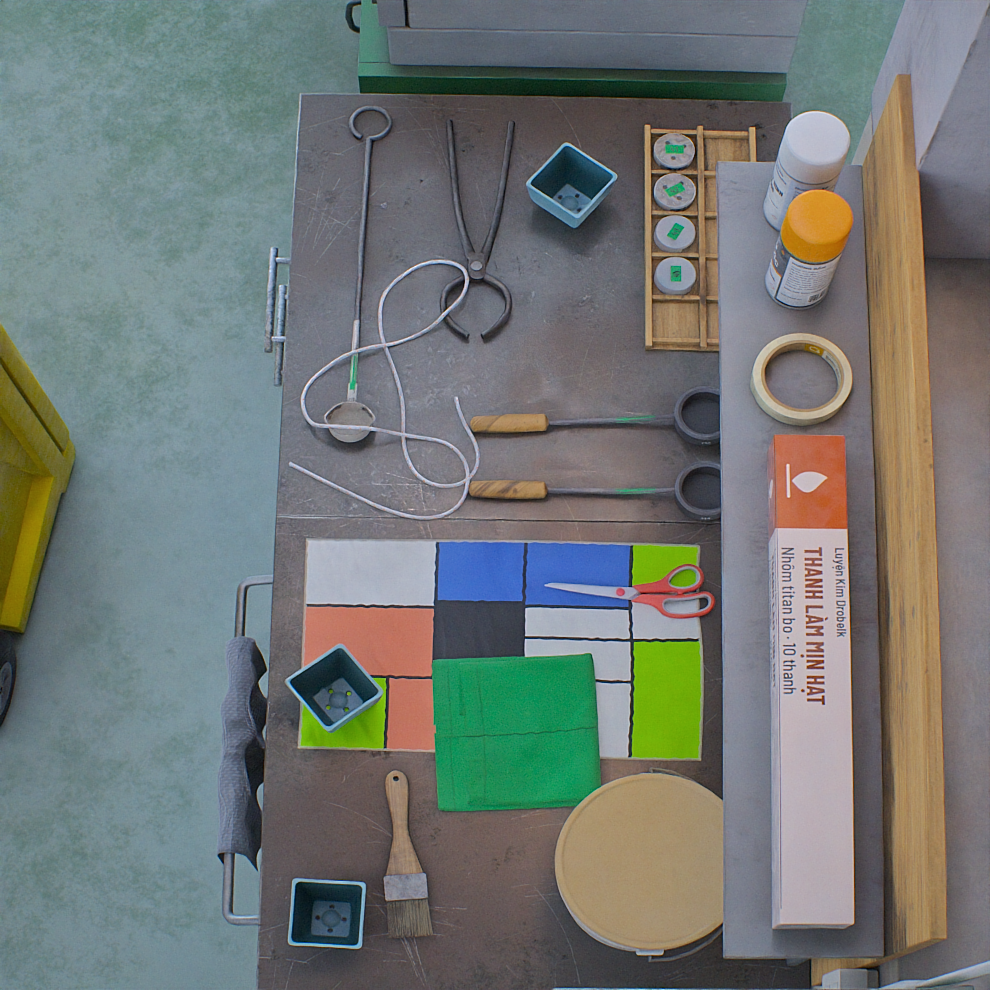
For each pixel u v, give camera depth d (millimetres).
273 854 2793
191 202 3962
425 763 2831
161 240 3939
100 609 3730
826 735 2143
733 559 2259
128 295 3906
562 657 2860
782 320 2340
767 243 2367
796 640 2172
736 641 2233
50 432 3610
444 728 2839
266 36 4068
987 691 2255
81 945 3555
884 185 2254
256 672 3057
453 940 2761
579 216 2971
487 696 2849
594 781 2810
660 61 3137
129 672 3697
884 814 2175
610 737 2843
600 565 2913
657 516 2935
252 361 3869
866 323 2340
